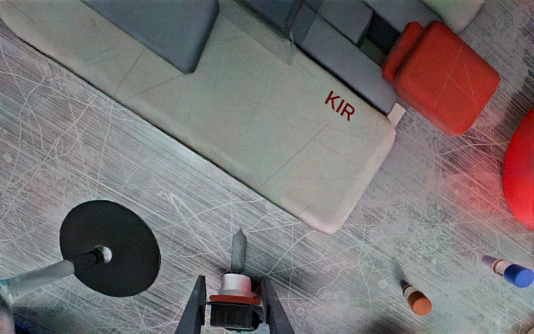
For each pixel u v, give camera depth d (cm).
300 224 21.0
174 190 20.1
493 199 20.7
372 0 12.1
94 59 12.3
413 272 22.4
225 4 11.8
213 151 13.6
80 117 18.5
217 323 19.7
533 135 17.2
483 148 19.6
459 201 20.7
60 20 11.8
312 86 12.7
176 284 22.3
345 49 12.6
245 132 13.3
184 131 13.3
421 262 22.1
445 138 19.4
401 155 19.6
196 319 16.8
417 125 19.1
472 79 11.8
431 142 19.4
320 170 13.9
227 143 13.4
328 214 14.5
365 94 13.2
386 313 23.5
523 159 17.8
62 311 22.8
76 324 23.2
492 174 20.2
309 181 14.0
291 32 12.4
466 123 12.3
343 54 12.7
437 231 21.4
